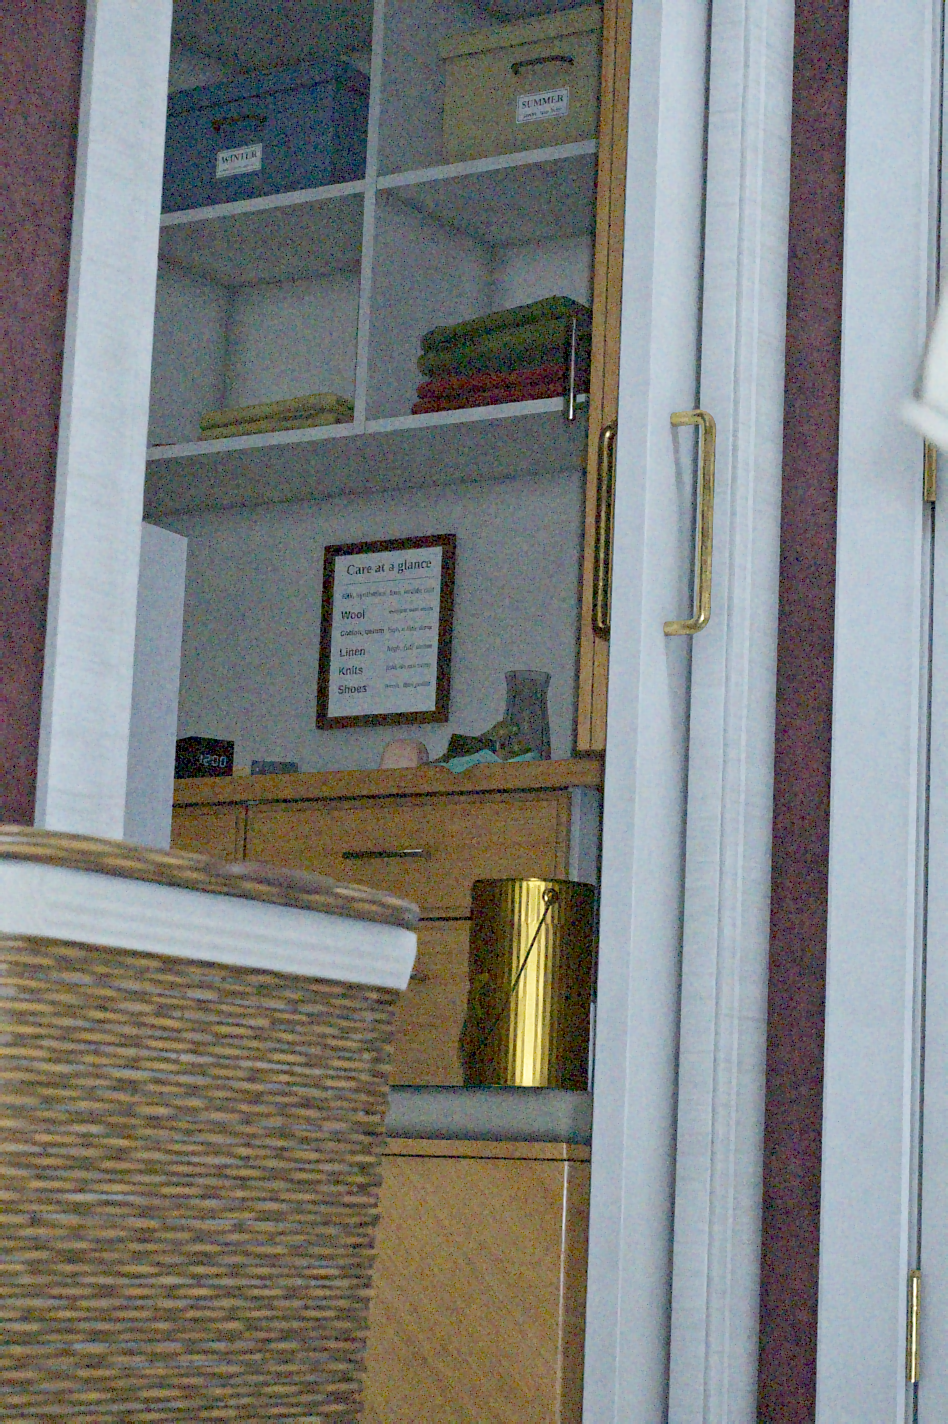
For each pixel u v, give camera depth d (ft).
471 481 15.562
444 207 15.108
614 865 9.459
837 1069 9.476
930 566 9.627
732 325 9.825
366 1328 6.119
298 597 16.068
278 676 16.060
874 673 9.622
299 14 15.914
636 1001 9.390
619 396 9.708
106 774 7.104
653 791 9.539
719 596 9.701
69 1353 5.392
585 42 14.451
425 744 15.500
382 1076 6.231
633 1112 9.342
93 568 7.090
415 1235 10.297
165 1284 5.608
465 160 14.719
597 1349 9.238
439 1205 10.264
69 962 5.405
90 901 5.407
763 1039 9.656
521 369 14.423
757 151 9.957
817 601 9.811
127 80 7.281
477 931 10.657
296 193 15.146
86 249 7.138
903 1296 9.269
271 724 16.037
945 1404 9.161
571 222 15.253
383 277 14.899
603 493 9.836
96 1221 5.450
